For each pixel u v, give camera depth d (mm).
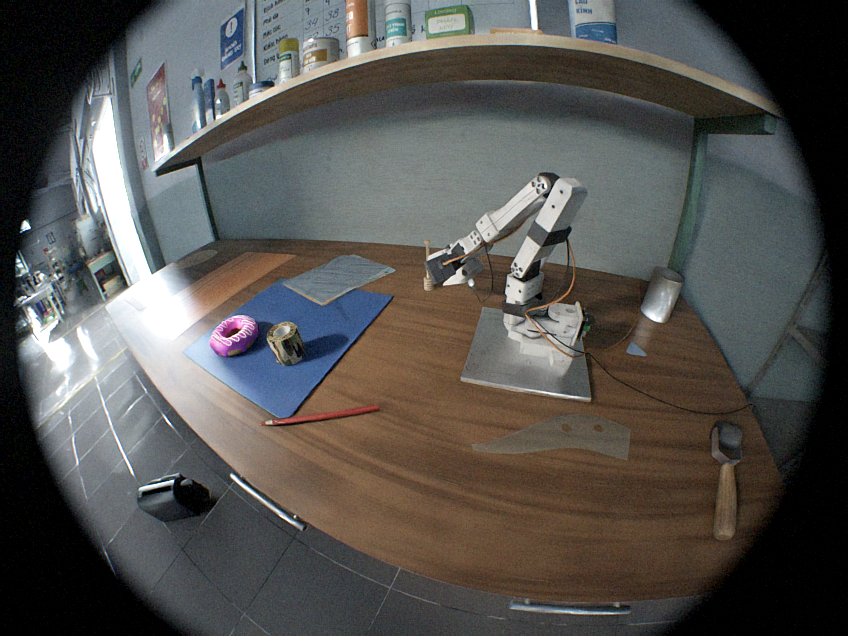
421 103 598
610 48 207
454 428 303
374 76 427
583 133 501
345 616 496
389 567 679
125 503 595
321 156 778
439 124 617
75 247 6134
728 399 248
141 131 1043
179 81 738
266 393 344
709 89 169
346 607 528
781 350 401
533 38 243
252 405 328
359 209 840
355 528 202
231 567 563
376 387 363
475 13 404
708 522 126
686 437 227
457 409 327
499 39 261
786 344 409
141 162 1213
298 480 242
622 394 313
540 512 205
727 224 418
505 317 401
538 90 484
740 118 183
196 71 463
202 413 304
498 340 423
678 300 507
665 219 512
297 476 246
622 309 490
